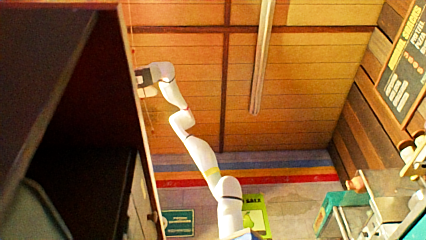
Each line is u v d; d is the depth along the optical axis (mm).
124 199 799
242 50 2856
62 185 810
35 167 849
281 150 3851
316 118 3516
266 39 2719
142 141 906
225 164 3665
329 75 3118
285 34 2776
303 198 3362
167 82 1310
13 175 337
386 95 2586
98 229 726
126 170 853
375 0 2618
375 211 1903
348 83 3204
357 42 2882
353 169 3224
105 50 699
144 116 3320
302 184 3494
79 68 726
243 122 3480
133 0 2481
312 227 3121
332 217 2652
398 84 2427
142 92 1176
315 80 3148
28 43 527
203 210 3221
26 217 410
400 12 2421
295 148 3844
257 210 3238
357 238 2152
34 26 571
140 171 946
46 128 846
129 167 872
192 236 3012
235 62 2939
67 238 520
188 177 3515
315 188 3460
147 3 2504
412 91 2271
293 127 3589
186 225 3093
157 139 3571
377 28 2735
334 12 2666
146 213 1032
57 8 630
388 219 1838
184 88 3105
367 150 2946
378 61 2732
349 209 2580
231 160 3712
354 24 2755
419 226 1300
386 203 1917
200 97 3196
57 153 886
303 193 3408
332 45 2885
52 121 831
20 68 474
